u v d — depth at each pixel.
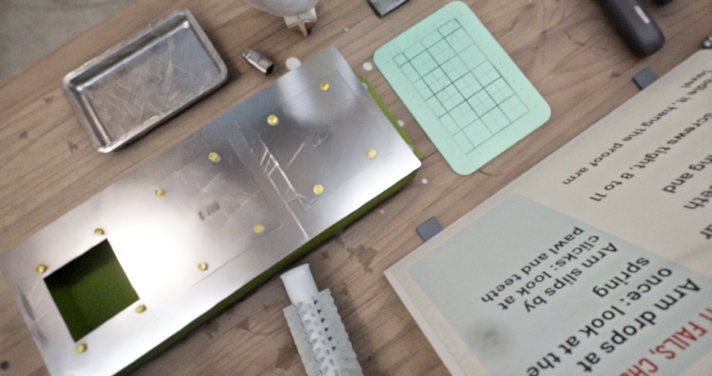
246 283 0.400
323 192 0.410
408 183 0.487
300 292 0.429
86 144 0.507
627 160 0.397
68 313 0.447
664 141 0.391
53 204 0.494
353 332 0.457
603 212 0.356
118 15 0.540
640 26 0.483
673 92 0.452
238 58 0.524
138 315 0.393
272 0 0.353
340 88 0.431
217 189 0.413
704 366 0.221
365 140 0.419
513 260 0.364
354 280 0.467
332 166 0.415
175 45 0.525
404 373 0.447
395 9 0.531
